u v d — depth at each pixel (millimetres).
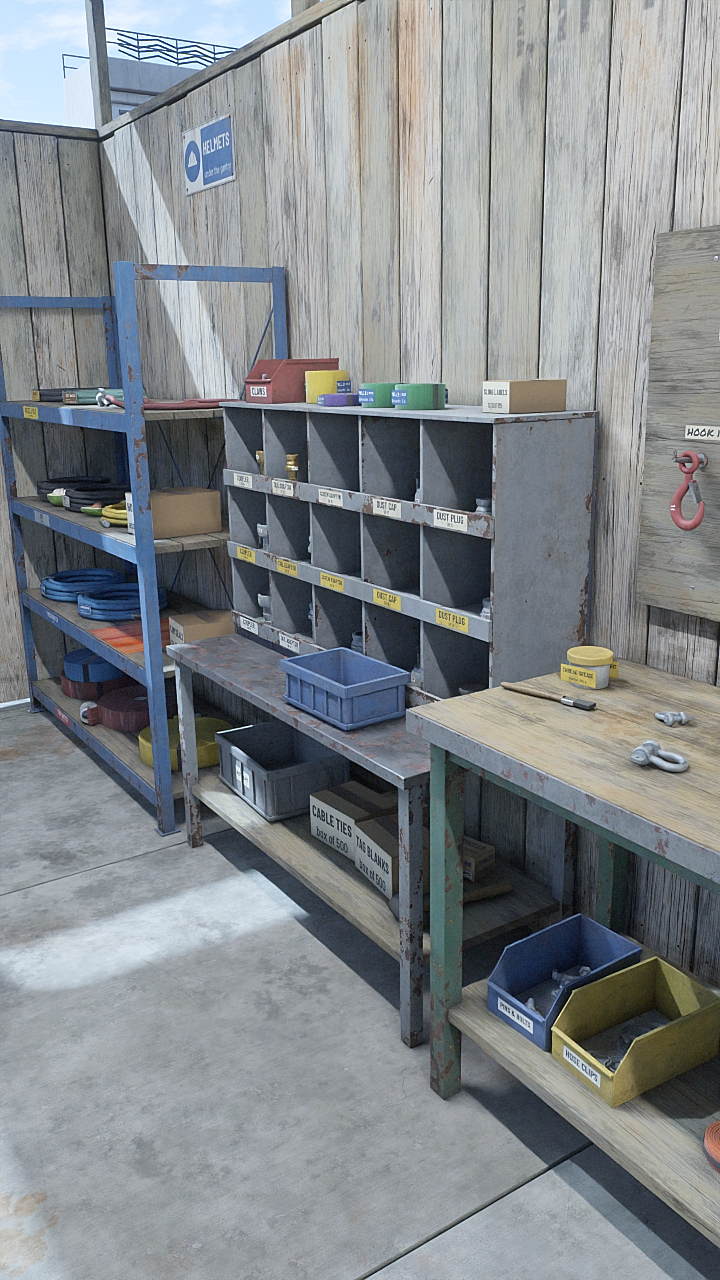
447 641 2498
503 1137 2111
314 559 2841
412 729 1999
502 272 2464
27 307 4438
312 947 2806
